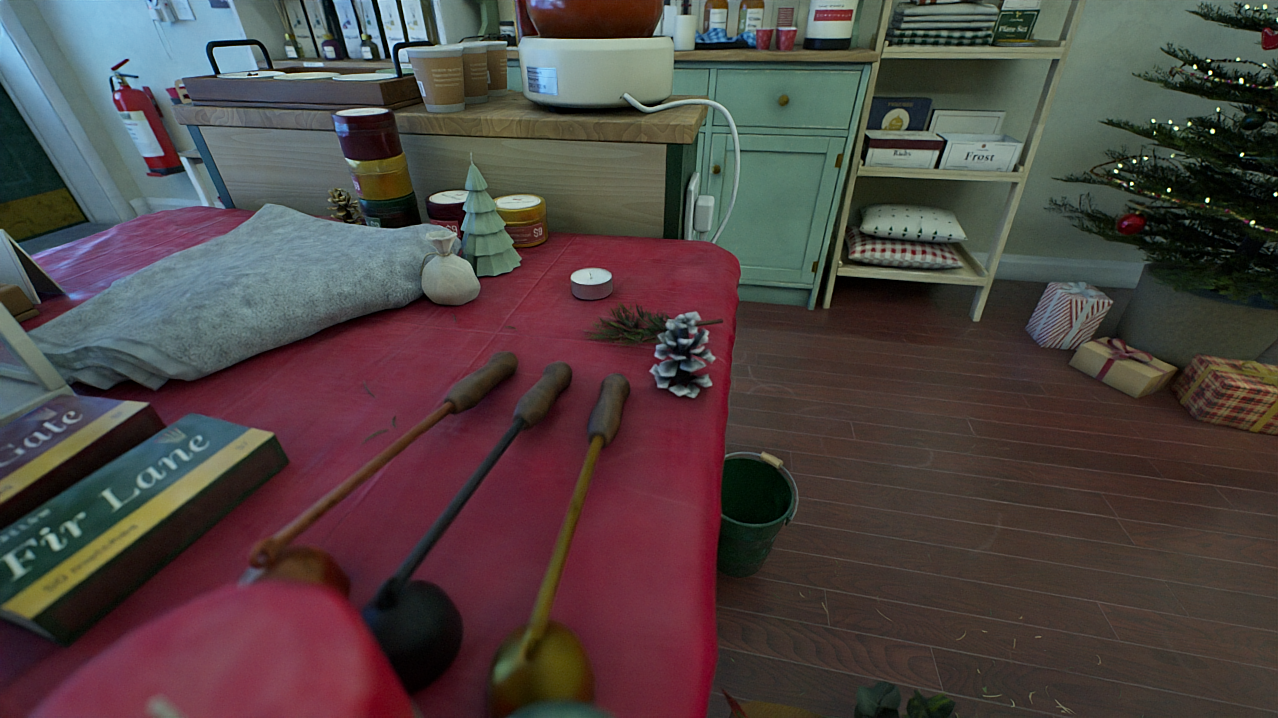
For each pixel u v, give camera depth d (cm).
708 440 30.6
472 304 45.0
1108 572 105.6
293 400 33.8
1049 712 84.5
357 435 30.9
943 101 191.4
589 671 18.5
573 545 24.3
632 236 58.7
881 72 190.1
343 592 22.0
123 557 21.9
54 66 248.7
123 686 10.1
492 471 28.4
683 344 32.0
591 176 58.1
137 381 34.1
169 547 23.6
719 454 30.4
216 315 36.3
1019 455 133.6
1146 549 110.1
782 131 165.9
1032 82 183.1
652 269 50.7
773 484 103.8
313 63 195.3
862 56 148.9
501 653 18.0
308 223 50.5
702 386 34.9
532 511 26.0
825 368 166.8
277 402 33.6
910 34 163.8
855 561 107.8
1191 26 167.0
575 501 22.9
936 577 104.7
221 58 236.9
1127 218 144.1
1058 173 197.3
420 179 62.5
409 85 62.4
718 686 87.8
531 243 55.9
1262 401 136.3
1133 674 89.3
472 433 31.1
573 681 17.4
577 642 18.6
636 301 45.2
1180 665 90.6
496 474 28.2
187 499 24.0
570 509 22.5
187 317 35.7
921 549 110.2
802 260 189.7
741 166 175.2
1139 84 177.7
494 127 56.9
